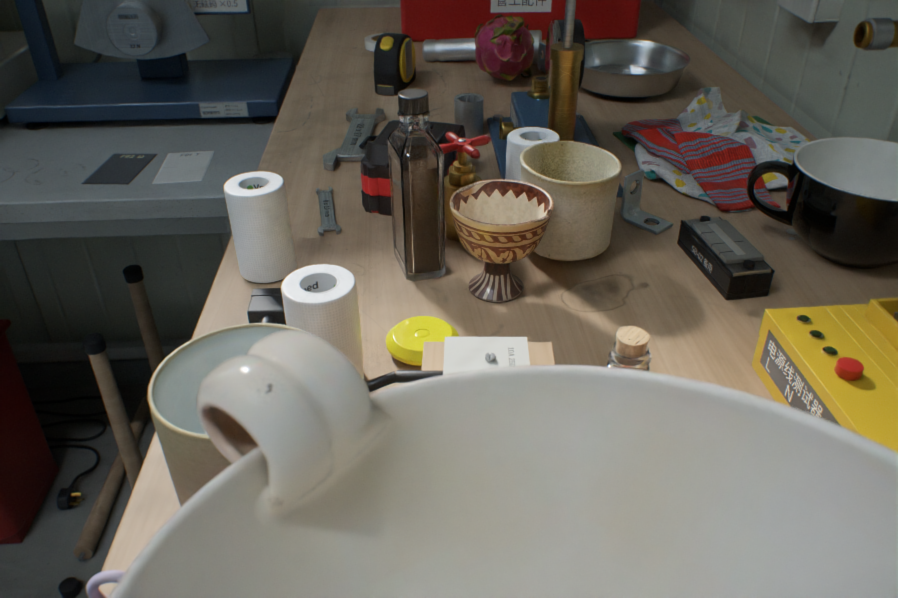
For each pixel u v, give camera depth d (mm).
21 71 1207
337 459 224
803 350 443
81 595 1340
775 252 626
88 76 1237
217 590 199
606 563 239
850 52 799
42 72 1214
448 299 573
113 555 383
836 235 571
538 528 243
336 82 1007
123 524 399
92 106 1125
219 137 1118
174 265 1656
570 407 239
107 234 1013
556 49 671
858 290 578
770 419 207
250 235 568
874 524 196
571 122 706
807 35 884
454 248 637
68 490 1495
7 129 1153
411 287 588
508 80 1007
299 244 646
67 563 1397
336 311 443
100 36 1134
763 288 567
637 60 1012
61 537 1446
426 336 513
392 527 237
